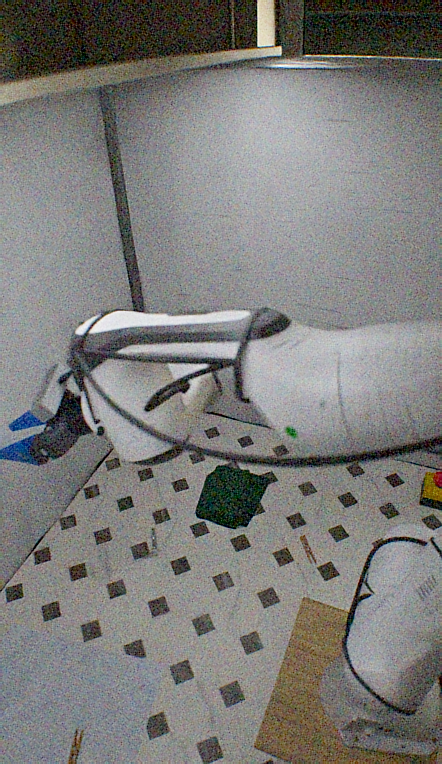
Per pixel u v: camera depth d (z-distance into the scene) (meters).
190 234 1.091
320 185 0.909
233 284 1.127
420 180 0.831
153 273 1.203
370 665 0.494
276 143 0.897
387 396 0.337
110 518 1.132
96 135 0.977
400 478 1.189
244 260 1.075
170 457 0.533
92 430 0.643
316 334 0.399
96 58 1.873
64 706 0.797
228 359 0.394
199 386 0.565
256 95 0.855
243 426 1.370
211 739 0.750
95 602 0.961
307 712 0.767
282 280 1.071
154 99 0.933
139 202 1.095
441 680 0.518
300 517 1.112
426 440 0.311
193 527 1.104
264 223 1.007
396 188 0.856
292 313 1.109
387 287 0.978
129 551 1.058
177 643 0.888
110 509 1.154
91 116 0.947
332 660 0.836
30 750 0.736
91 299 1.087
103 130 0.994
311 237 0.980
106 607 0.952
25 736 0.754
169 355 0.446
